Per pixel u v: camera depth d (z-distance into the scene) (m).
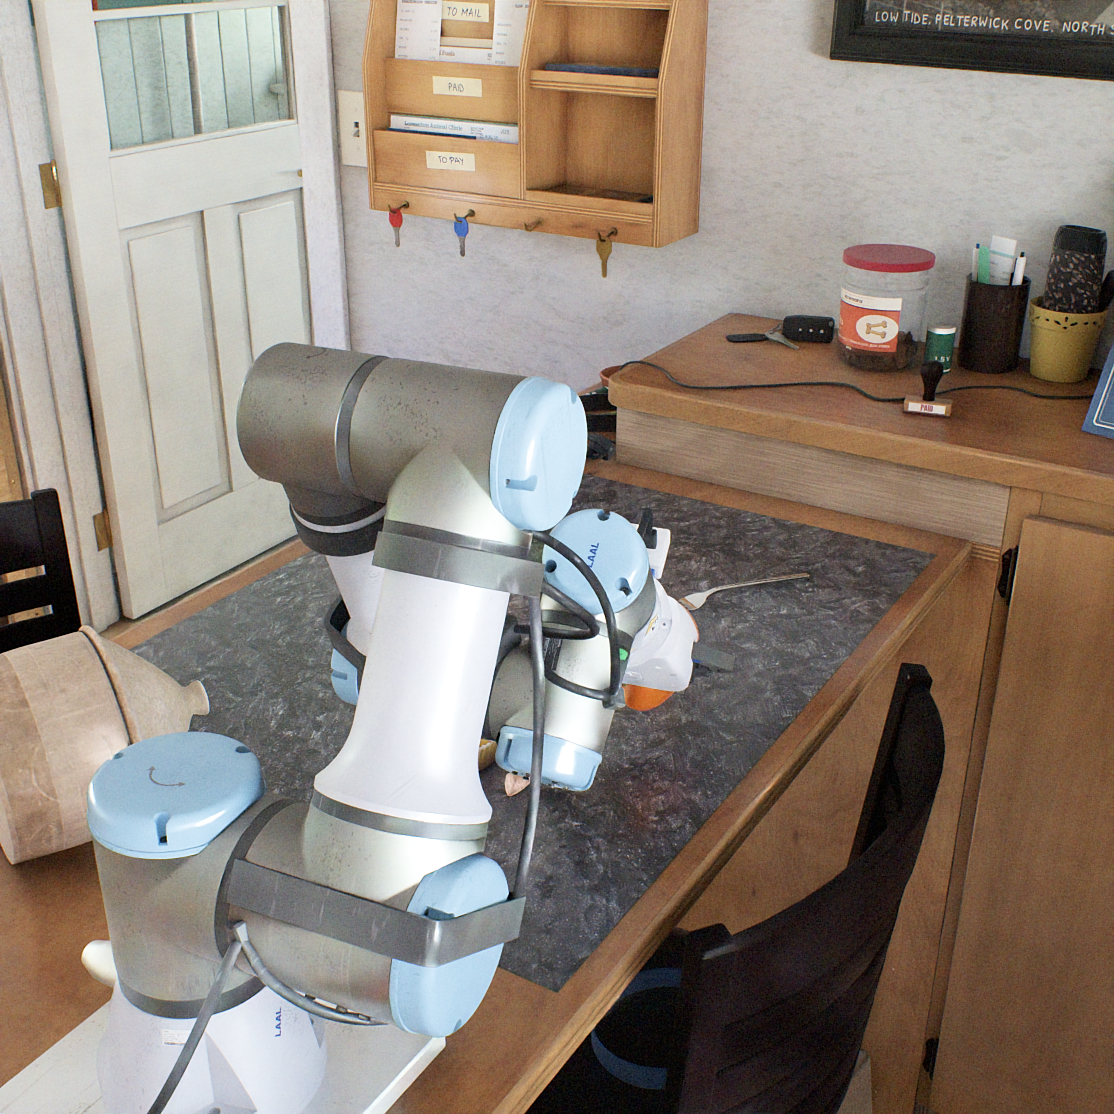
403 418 0.667
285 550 1.484
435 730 0.661
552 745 0.804
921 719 1.096
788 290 1.895
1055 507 1.444
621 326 2.057
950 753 1.619
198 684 1.048
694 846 1.018
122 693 0.956
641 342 2.049
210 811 0.684
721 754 1.127
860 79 1.738
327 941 0.650
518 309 2.144
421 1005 0.636
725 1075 0.935
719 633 1.314
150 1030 0.730
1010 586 1.495
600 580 0.812
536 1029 0.851
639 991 1.274
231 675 1.241
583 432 0.694
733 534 1.522
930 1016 1.778
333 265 2.289
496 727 0.829
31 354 2.885
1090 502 1.423
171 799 0.691
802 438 1.548
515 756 0.808
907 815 0.966
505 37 1.924
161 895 0.687
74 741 0.938
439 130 1.995
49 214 2.844
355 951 0.644
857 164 1.780
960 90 1.679
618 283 2.033
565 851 1.010
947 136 1.708
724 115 1.851
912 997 1.782
